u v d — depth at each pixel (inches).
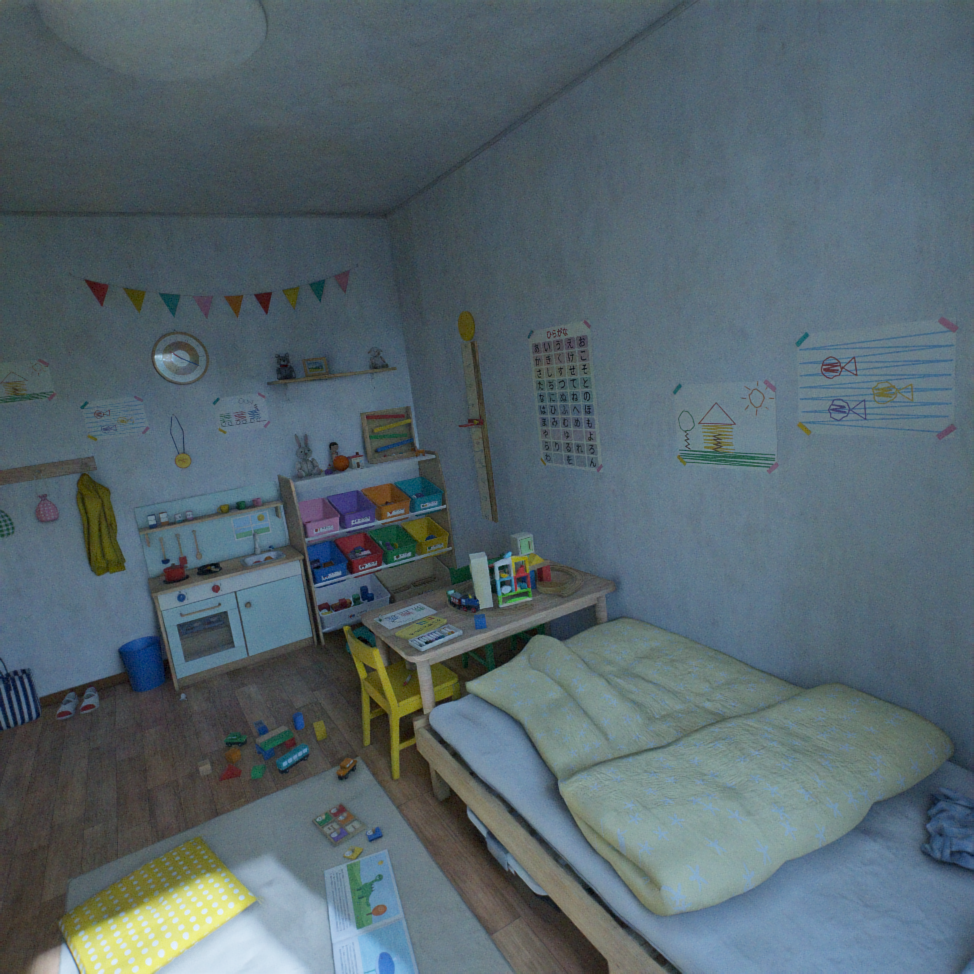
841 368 66.56
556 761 66.40
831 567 72.12
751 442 77.84
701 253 78.66
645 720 71.58
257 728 106.20
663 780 56.75
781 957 45.25
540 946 62.86
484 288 122.74
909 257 59.13
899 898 48.64
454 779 75.95
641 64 80.72
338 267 149.26
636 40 80.20
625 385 94.80
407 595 151.38
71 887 78.15
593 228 93.98
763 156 69.31
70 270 123.14
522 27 74.97
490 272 119.84
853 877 51.06
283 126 94.76
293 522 141.53
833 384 67.64
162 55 62.00
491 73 85.85
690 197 78.41
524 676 83.39
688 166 77.76
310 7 65.84
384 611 103.69
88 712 123.85
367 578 157.38
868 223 61.58
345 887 72.63
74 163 98.98
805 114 64.61
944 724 64.87
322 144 103.75
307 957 64.58
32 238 119.65
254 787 93.84
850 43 59.79
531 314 111.39
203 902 70.33
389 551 147.10
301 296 145.67
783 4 64.31
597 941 53.91
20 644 125.31
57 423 124.63
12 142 88.87
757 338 74.37
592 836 56.21
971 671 61.68
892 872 50.90
